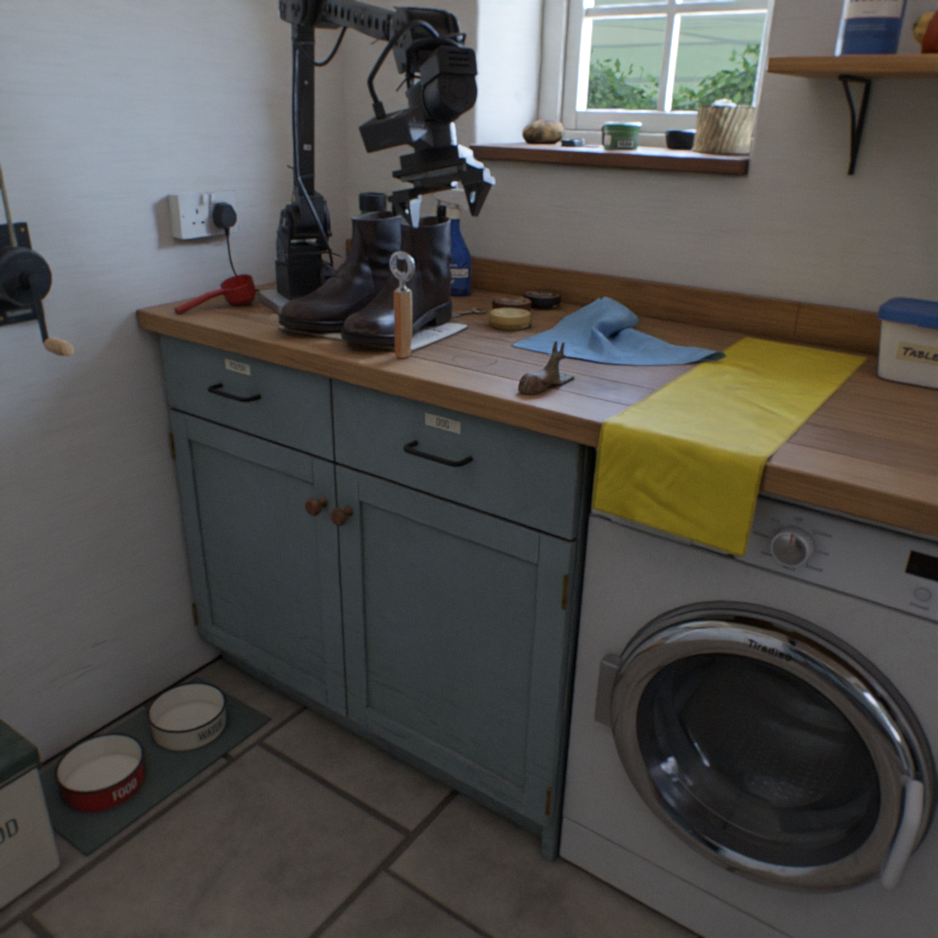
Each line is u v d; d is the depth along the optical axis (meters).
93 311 1.586
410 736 1.629
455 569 1.416
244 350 1.495
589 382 1.272
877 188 1.386
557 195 1.728
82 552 1.698
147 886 1.477
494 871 1.521
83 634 1.749
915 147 1.336
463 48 1.011
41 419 1.555
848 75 1.220
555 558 1.272
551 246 1.774
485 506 1.321
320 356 1.385
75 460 1.633
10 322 1.458
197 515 1.822
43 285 1.437
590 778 1.421
